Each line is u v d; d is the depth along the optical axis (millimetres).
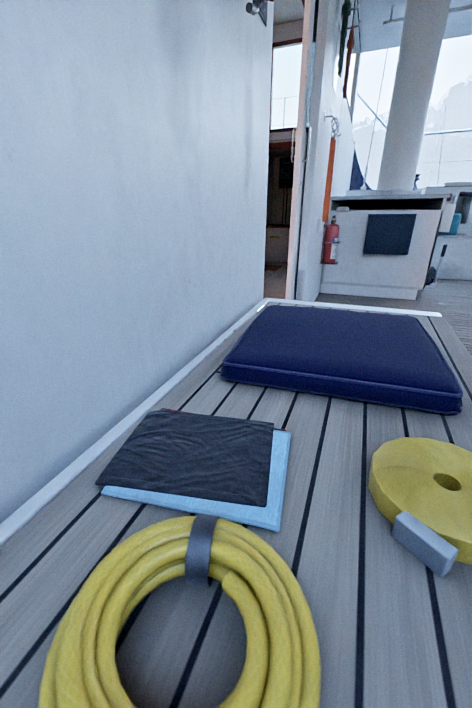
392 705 195
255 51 822
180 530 257
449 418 461
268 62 920
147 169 500
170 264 599
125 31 420
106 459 391
